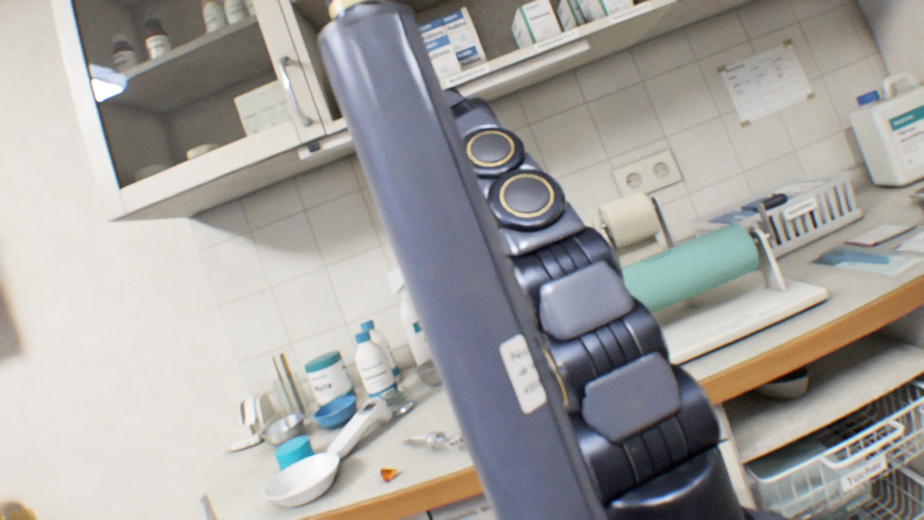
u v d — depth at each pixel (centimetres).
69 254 130.4
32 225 131.6
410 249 23.1
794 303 69.0
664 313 86.9
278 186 127.8
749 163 122.3
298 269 126.2
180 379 126.8
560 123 125.3
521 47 108.1
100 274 129.6
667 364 31.1
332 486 72.2
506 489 22.0
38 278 130.5
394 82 23.2
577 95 125.5
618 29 100.9
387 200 23.4
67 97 133.3
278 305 125.9
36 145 133.0
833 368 75.3
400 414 92.9
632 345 31.2
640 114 124.4
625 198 85.4
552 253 34.8
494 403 22.0
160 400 126.7
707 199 122.3
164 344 127.6
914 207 88.8
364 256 125.6
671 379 30.6
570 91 125.7
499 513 22.6
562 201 36.9
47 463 127.1
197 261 128.5
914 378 70.8
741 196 121.9
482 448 22.4
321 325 125.1
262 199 127.8
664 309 88.8
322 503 67.7
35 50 134.9
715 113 123.5
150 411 126.6
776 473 76.2
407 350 122.7
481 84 97.4
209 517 73.2
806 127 122.1
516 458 21.8
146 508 125.0
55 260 130.6
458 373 22.5
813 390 72.3
